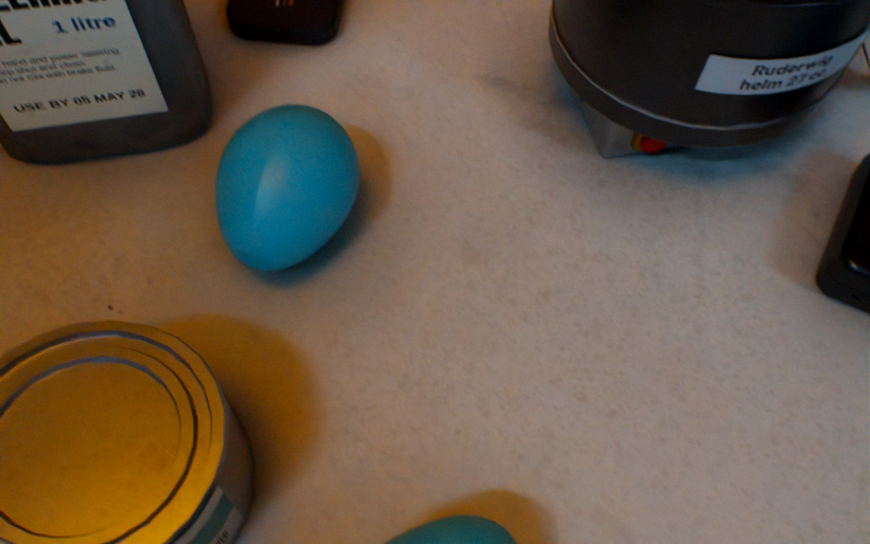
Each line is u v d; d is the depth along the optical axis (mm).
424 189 398
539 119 423
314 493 324
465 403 344
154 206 389
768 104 345
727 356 359
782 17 300
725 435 341
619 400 347
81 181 394
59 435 275
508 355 356
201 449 274
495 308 367
